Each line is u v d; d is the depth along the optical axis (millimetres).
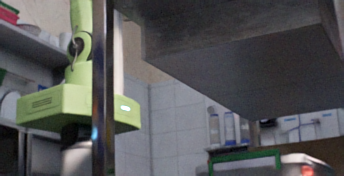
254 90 1727
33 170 2840
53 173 2989
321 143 1637
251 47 1339
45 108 1694
